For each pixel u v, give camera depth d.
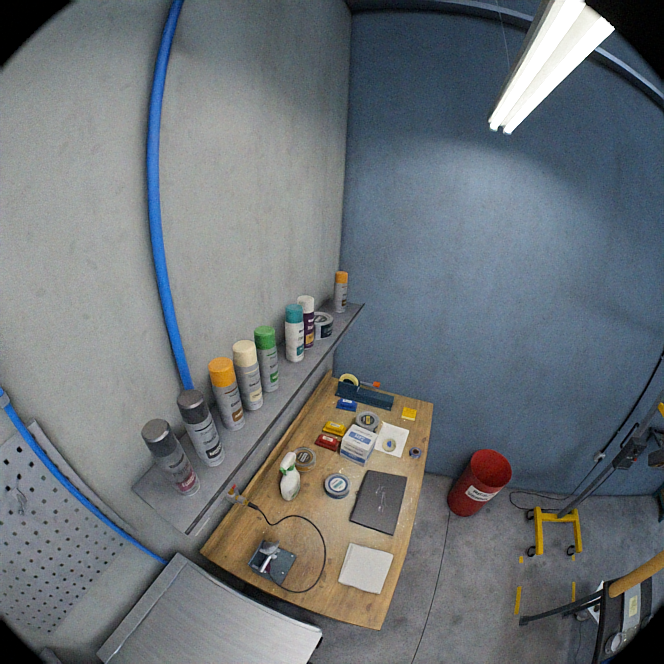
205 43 0.277
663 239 0.526
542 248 1.009
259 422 0.692
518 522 1.466
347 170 1.228
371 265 1.441
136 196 0.354
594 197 0.728
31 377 0.234
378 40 0.747
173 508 0.438
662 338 0.731
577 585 0.740
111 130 0.241
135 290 0.419
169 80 0.277
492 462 1.638
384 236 1.336
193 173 0.455
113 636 0.220
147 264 0.430
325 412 1.474
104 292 0.354
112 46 0.123
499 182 0.961
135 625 0.294
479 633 0.753
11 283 0.179
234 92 0.438
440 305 1.391
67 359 0.302
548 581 0.910
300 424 1.386
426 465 1.996
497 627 0.747
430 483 1.933
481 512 1.627
